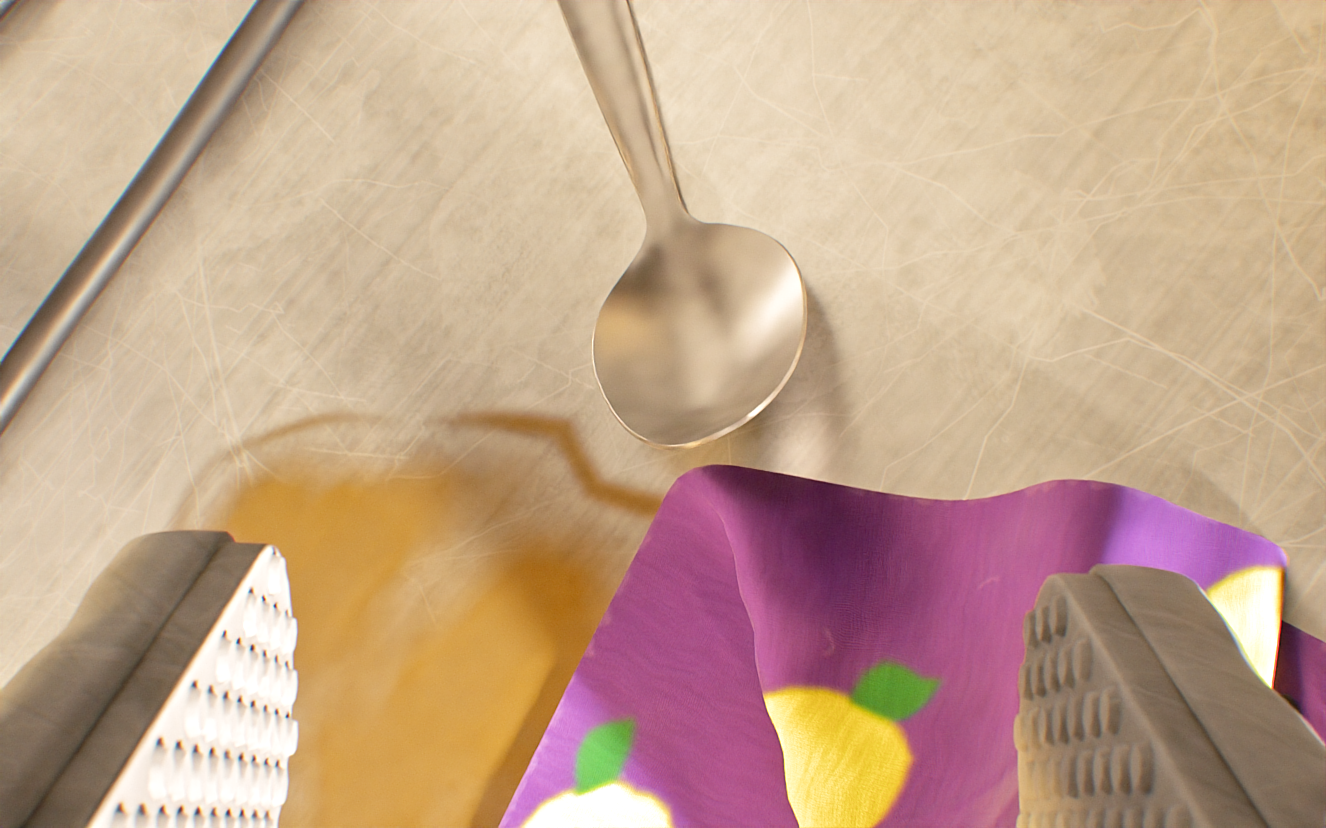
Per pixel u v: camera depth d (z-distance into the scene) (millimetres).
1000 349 347
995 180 360
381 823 353
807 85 382
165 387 409
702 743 336
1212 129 348
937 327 352
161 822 110
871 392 352
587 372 374
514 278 389
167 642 121
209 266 417
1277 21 352
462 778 351
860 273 362
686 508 349
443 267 396
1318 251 333
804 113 380
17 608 400
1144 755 113
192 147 424
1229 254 338
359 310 399
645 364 365
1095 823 124
